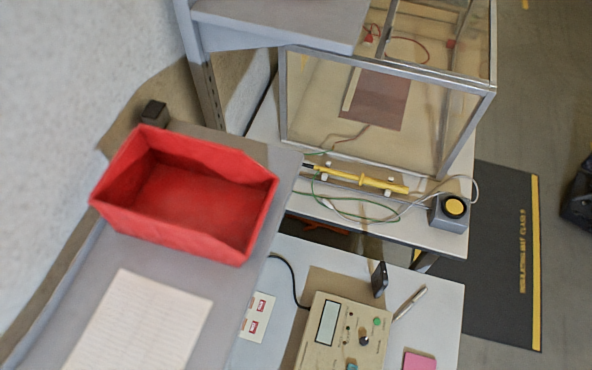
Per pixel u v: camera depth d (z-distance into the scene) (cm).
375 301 102.2
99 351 50.1
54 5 45.9
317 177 122.2
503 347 183.0
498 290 198.0
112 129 64.2
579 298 198.1
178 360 50.3
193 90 89.2
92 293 54.3
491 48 99.2
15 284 51.2
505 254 209.2
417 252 206.9
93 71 55.8
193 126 71.8
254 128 131.4
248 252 53.5
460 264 204.6
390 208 117.4
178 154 62.4
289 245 109.2
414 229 114.4
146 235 56.9
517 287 199.4
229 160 59.6
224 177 64.6
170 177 65.1
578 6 350.2
